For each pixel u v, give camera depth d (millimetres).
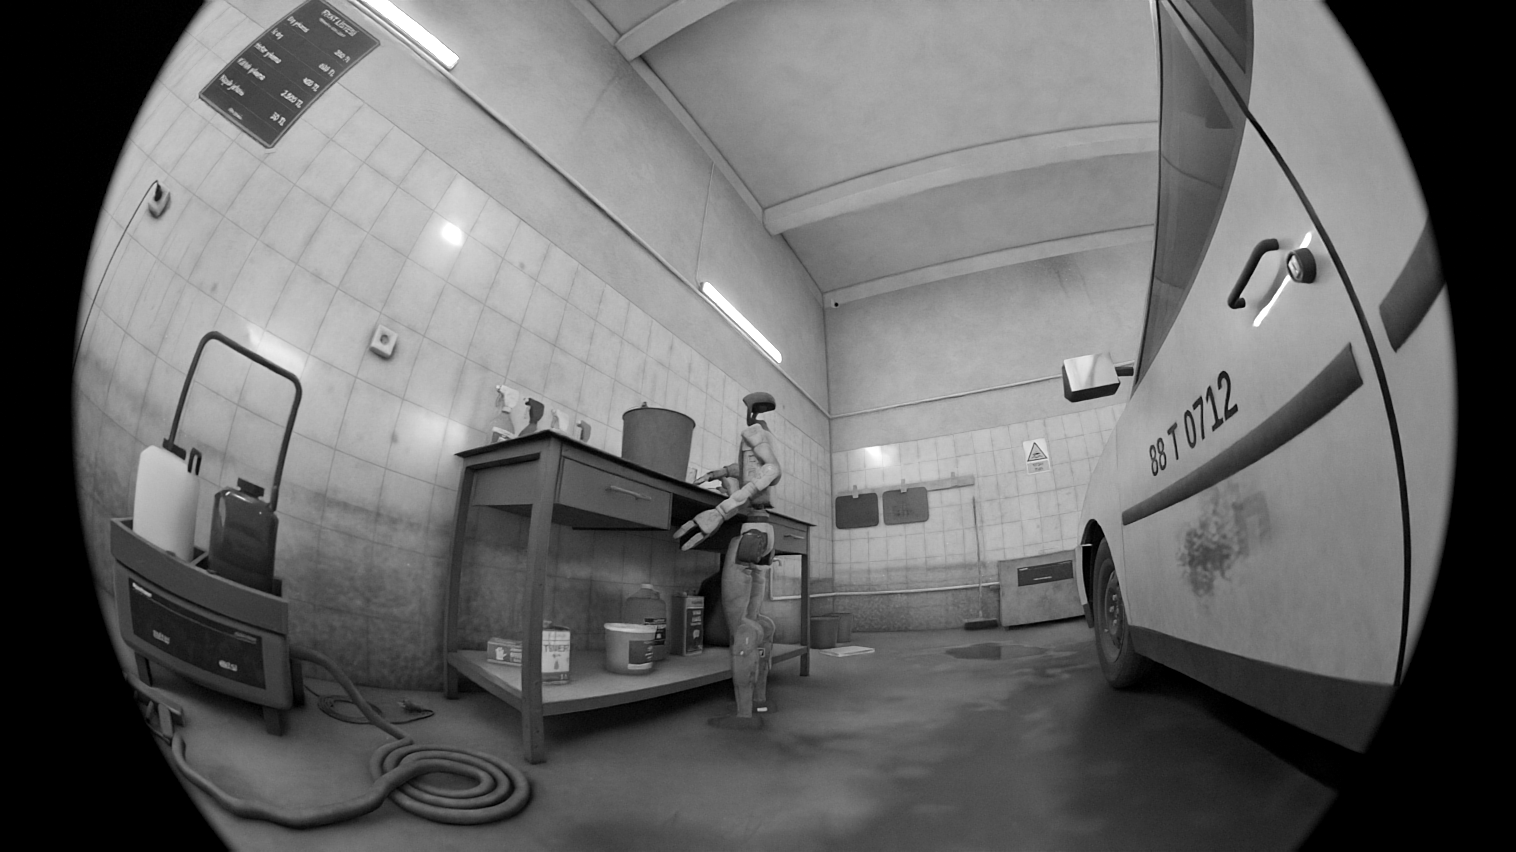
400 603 991
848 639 3406
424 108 1166
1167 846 170
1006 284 4552
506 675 968
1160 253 695
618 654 1295
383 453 1061
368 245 1029
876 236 4740
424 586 1092
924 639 3186
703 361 2934
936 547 4011
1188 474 549
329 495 852
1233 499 382
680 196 2985
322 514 816
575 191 2032
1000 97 2828
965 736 989
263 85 395
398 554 1037
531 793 579
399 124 1070
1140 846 214
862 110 3213
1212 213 3131
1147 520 770
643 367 2376
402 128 1088
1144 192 3309
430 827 318
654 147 2755
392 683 855
